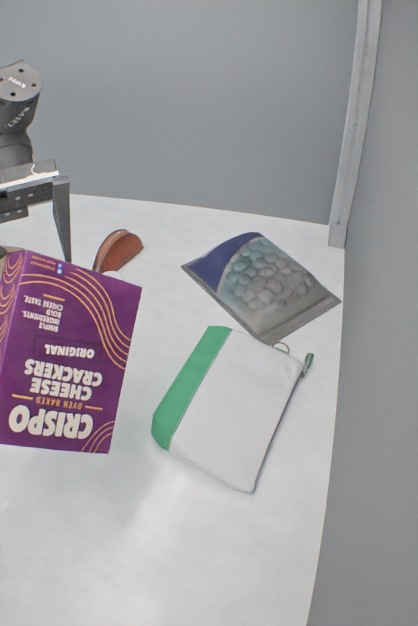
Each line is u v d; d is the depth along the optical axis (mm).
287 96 931
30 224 1147
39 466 733
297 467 738
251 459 723
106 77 972
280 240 1099
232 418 751
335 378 849
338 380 844
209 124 1016
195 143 1058
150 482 721
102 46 917
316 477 725
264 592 606
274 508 693
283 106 949
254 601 597
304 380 847
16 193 519
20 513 677
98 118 1053
